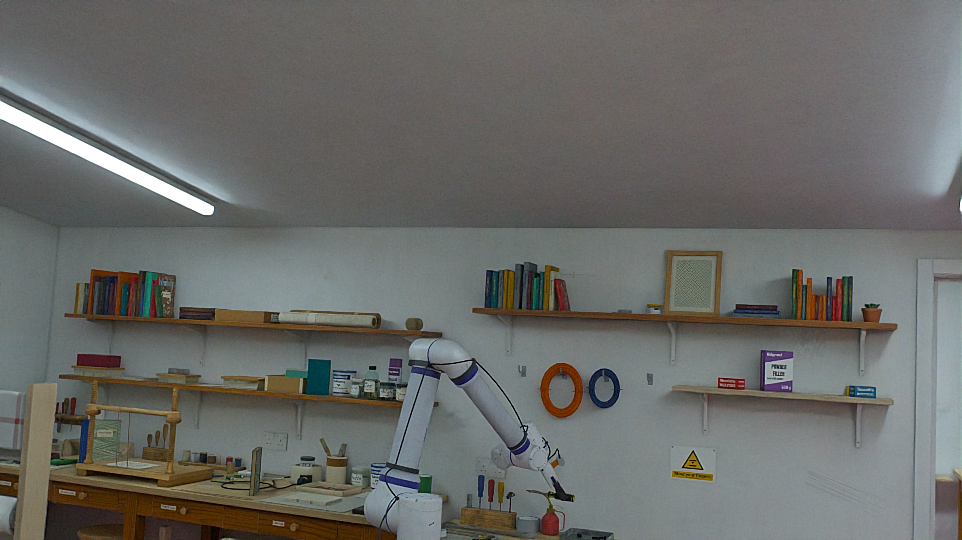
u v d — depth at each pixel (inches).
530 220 163.38
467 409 169.24
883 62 92.22
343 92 114.84
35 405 83.38
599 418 160.11
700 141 118.25
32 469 83.18
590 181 138.68
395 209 165.68
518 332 167.11
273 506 150.54
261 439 184.73
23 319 200.99
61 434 203.84
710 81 100.76
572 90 106.99
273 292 187.15
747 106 106.14
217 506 156.08
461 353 132.54
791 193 134.28
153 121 132.87
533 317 166.36
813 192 132.82
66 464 179.80
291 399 177.84
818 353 148.13
